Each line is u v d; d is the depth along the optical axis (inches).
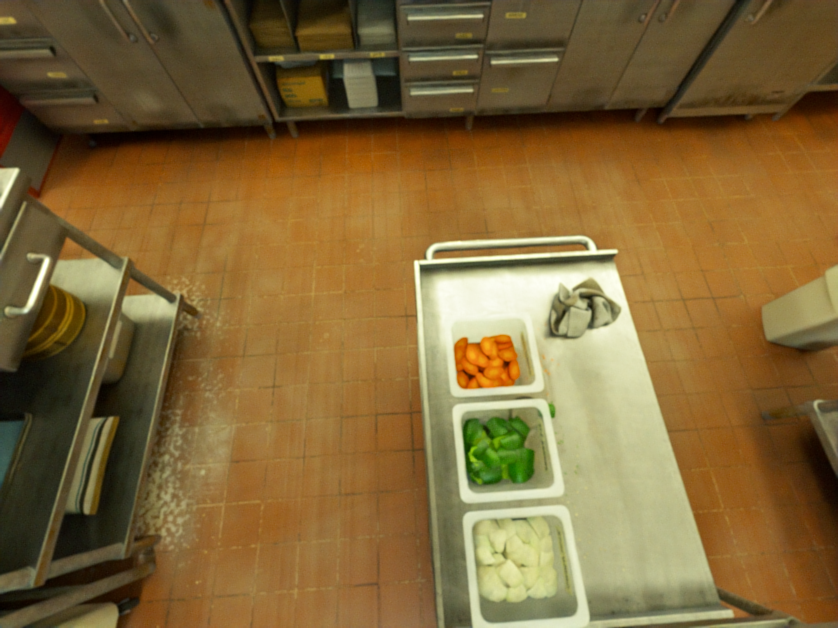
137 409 54.22
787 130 87.75
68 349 45.50
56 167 82.77
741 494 57.06
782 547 54.35
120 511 49.01
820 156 84.53
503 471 25.75
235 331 67.47
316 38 66.28
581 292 31.21
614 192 80.31
